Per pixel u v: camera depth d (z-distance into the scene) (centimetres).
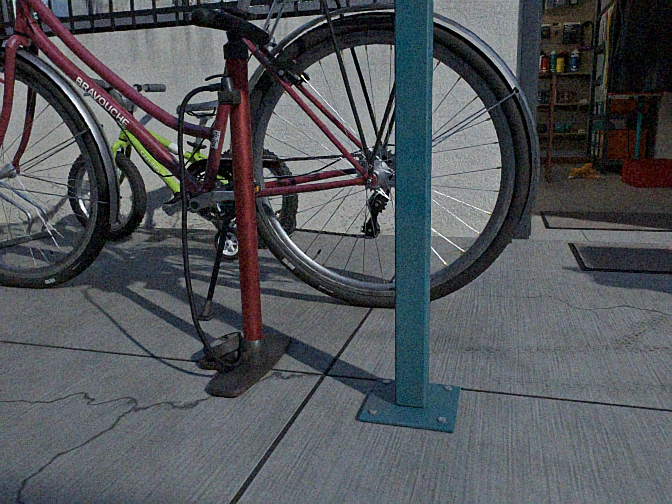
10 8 268.7
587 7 573.3
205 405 95.9
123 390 102.2
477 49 118.1
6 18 273.5
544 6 583.9
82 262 161.6
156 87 238.8
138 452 82.4
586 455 79.0
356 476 75.5
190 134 140.1
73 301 156.5
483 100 121.5
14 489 74.5
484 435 84.7
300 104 126.7
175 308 148.3
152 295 160.4
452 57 119.5
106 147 148.3
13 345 125.1
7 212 294.5
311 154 241.9
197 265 194.4
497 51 212.9
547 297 149.9
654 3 362.4
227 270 186.5
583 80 588.6
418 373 90.1
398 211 85.3
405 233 85.7
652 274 169.5
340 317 138.2
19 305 154.1
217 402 96.9
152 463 79.6
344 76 119.4
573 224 250.3
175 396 99.4
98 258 208.7
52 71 143.5
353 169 141.1
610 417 88.9
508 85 119.1
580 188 385.6
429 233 87.8
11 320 141.9
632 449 80.2
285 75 125.5
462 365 109.2
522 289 157.6
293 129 241.7
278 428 88.0
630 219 259.3
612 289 155.6
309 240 232.3
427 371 92.2
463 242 221.2
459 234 231.7
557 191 372.4
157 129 259.8
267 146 246.7
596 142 526.9
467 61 118.9
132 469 78.3
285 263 145.8
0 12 273.2
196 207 140.7
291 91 126.7
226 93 94.6
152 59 252.9
